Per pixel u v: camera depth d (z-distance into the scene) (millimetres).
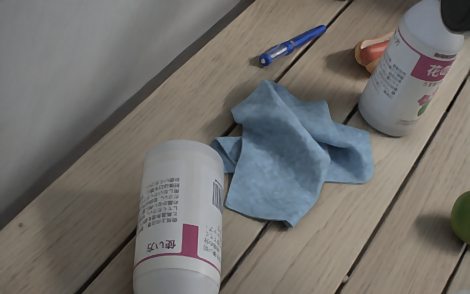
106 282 881
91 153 988
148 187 885
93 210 936
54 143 962
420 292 1004
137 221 887
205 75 1136
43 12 764
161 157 894
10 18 716
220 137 1055
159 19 1044
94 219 929
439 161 1171
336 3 1342
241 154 1038
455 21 926
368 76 1245
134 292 848
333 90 1199
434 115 1234
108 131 1105
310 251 994
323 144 1103
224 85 1135
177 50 1174
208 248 849
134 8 952
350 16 1331
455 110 1258
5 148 851
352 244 1021
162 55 1130
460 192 1143
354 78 1231
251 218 999
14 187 926
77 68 904
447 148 1194
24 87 814
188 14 1131
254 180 1033
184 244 839
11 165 887
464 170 1175
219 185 899
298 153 1054
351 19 1326
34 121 879
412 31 1089
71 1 802
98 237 915
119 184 972
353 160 1101
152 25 1034
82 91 952
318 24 1290
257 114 1061
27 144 895
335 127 1142
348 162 1105
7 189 912
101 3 866
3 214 940
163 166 887
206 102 1103
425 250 1052
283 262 971
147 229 857
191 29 1178
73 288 864
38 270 865
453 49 1091
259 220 1001
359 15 1340
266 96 1083
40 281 857
